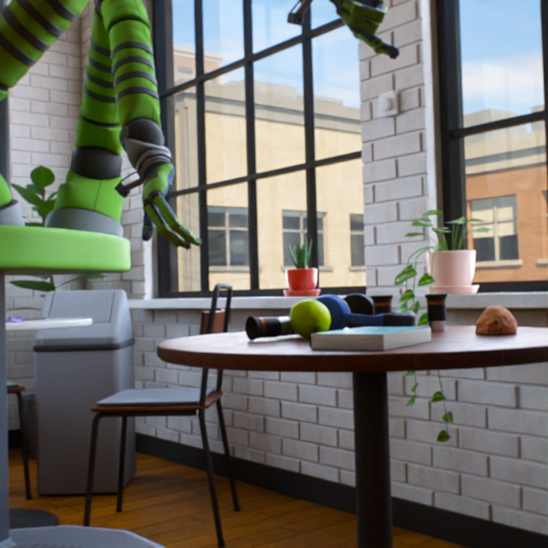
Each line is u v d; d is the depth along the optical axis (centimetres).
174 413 257.6
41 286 396.7
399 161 270.6
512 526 234.5
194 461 368.6
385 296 146.7
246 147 354.0
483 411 243.6
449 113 264.8
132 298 417.9
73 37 464.9
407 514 266.0
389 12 274.3
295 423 313.8
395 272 272.2
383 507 131.8
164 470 366.1
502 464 238.1
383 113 274.0
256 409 333.6
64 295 340.2
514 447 235.0
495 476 240.1
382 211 276.8
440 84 266.7
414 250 265.5
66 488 322.1
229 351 109.9
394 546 249.7
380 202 278.7
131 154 139.4
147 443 402.9
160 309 397.1
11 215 143.1
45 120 451.8
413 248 265.8
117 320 330.5
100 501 313.9
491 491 241.4
